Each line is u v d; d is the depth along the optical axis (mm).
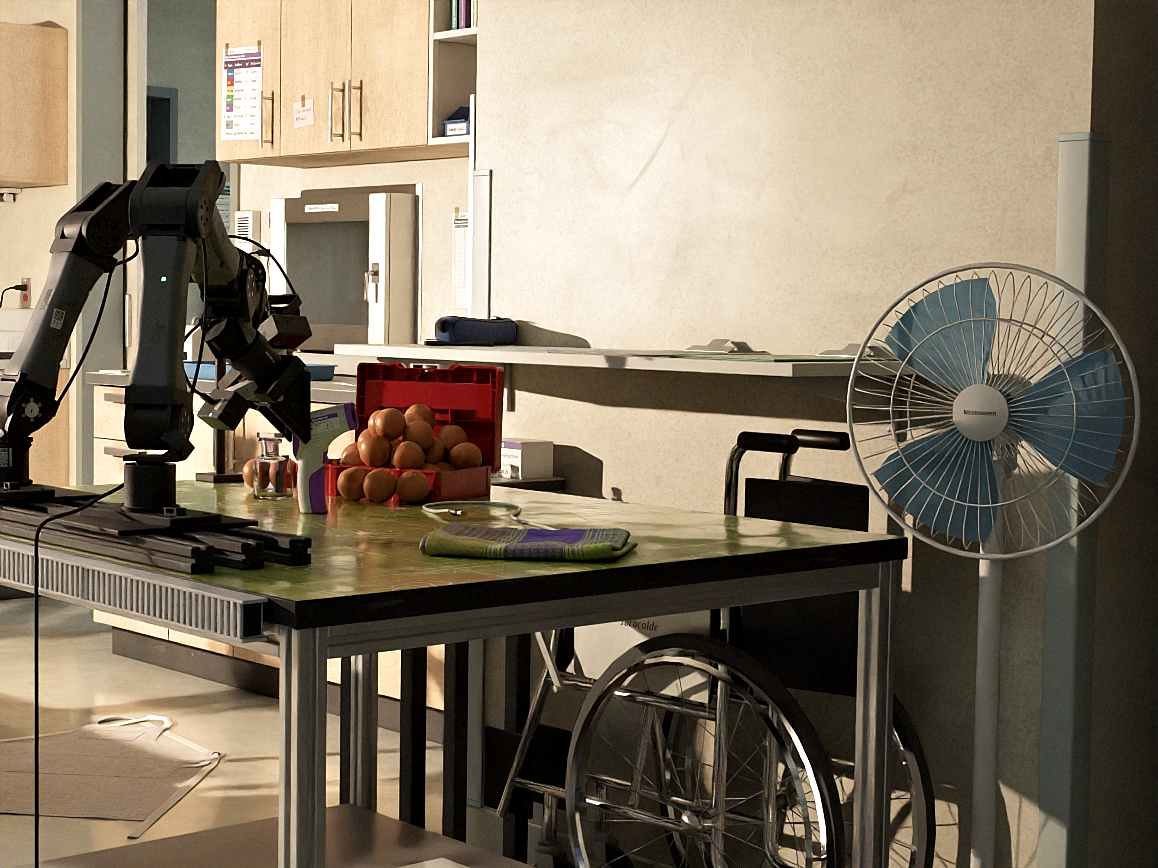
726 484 3117
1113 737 3043
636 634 3270
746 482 3112
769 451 3055
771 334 3374
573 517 2778
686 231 3514
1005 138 3012
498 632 2148
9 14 7675
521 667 3755
